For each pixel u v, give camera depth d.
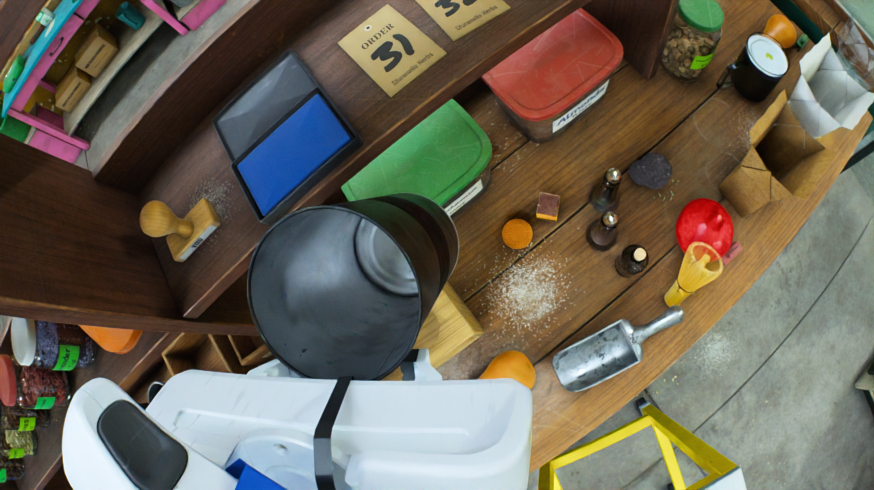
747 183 0.522
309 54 0.406
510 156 0.704
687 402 1.286
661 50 0.587
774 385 1.203
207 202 0.386
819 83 0.499
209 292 0.385
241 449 0.162
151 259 0.396
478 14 0.369
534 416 0.623
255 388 0.213
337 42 0.400
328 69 0.396
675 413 1.290
